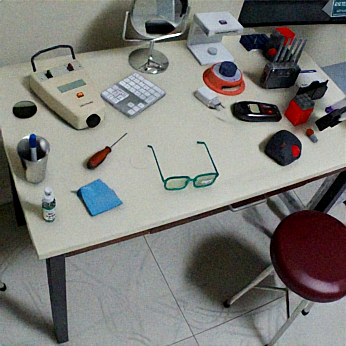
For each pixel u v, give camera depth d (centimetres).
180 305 166.5
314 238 135.9
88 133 110.5
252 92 133.9
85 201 96.3
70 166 102.9
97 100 110.2
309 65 151.3
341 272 129.4
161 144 112.8
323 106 137.3
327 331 169.2
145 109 119.9
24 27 122.0
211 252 184.4
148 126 116.0
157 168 107.6
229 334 162.1
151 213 99.0
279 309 172.6
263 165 115.1
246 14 163.7
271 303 173.8
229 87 133.2
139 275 171.4
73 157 104.8
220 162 112.8
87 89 112.1
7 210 177.6
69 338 149.4
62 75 113.9
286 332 166.4
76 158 104.7
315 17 176.2
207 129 119.5
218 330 162.5
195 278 175.2
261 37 150.7
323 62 203.5
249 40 147.7
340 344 166.0
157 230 110.3
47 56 134.4
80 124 108.2
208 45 143.6
